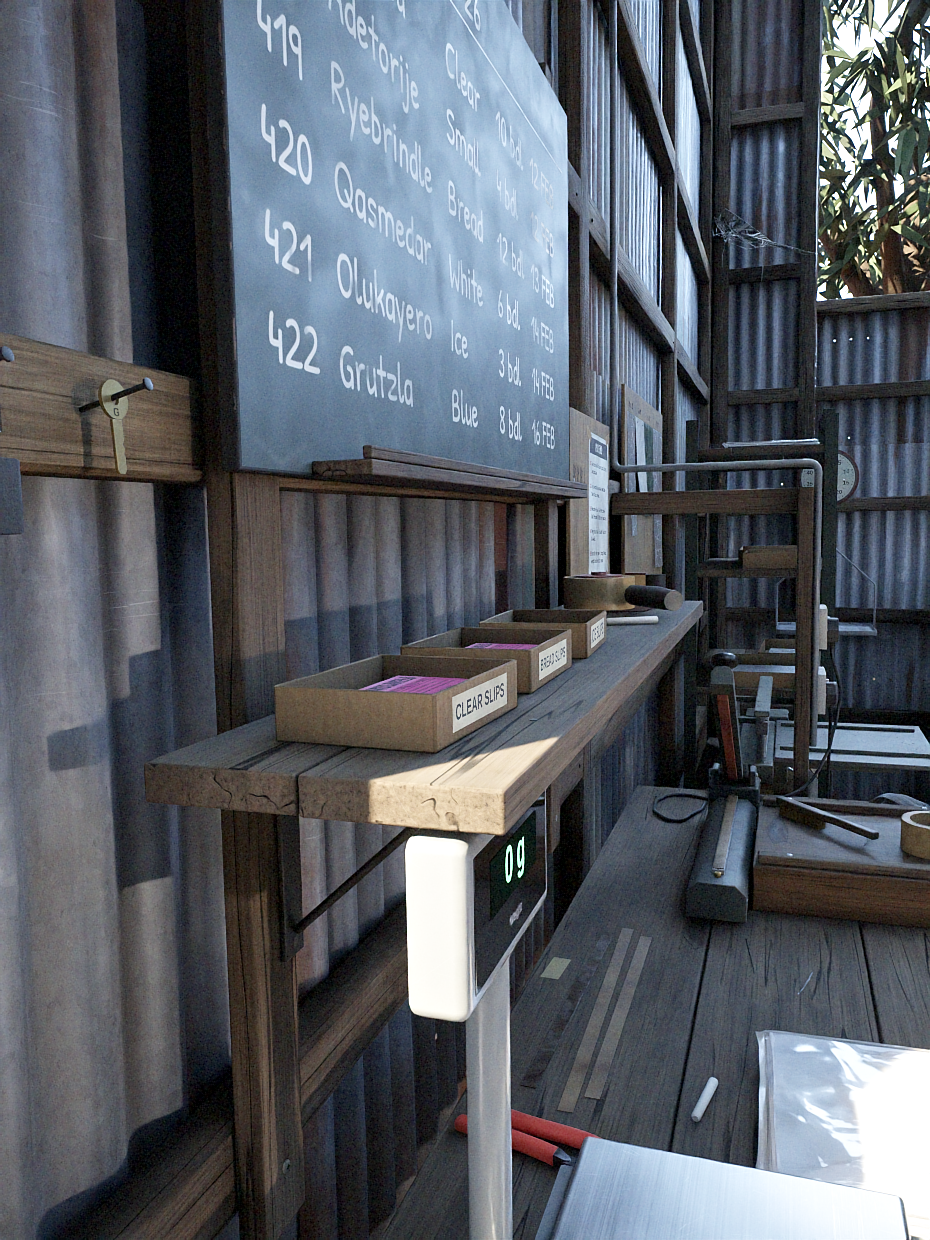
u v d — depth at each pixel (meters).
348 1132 1.035
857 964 1.255
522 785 0.511
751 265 4.799
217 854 0.786
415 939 0.503
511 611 1.095
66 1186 0.636
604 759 2.466
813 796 3.164
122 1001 0.685
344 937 1.014
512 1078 1.010
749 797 1.797
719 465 2.039
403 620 1.181
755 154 4.737
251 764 0.540
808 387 4.705
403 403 0.882
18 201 0.582
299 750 0.572
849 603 4.795
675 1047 1.064
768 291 4.786
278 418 0.667
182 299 0.735
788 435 4.815
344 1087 1.028
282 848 0.704
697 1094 0.976
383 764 0.535
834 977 1.220
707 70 4.635
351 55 0.767
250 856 0.673
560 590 1.926
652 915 1.423
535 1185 0.846
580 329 1.839
